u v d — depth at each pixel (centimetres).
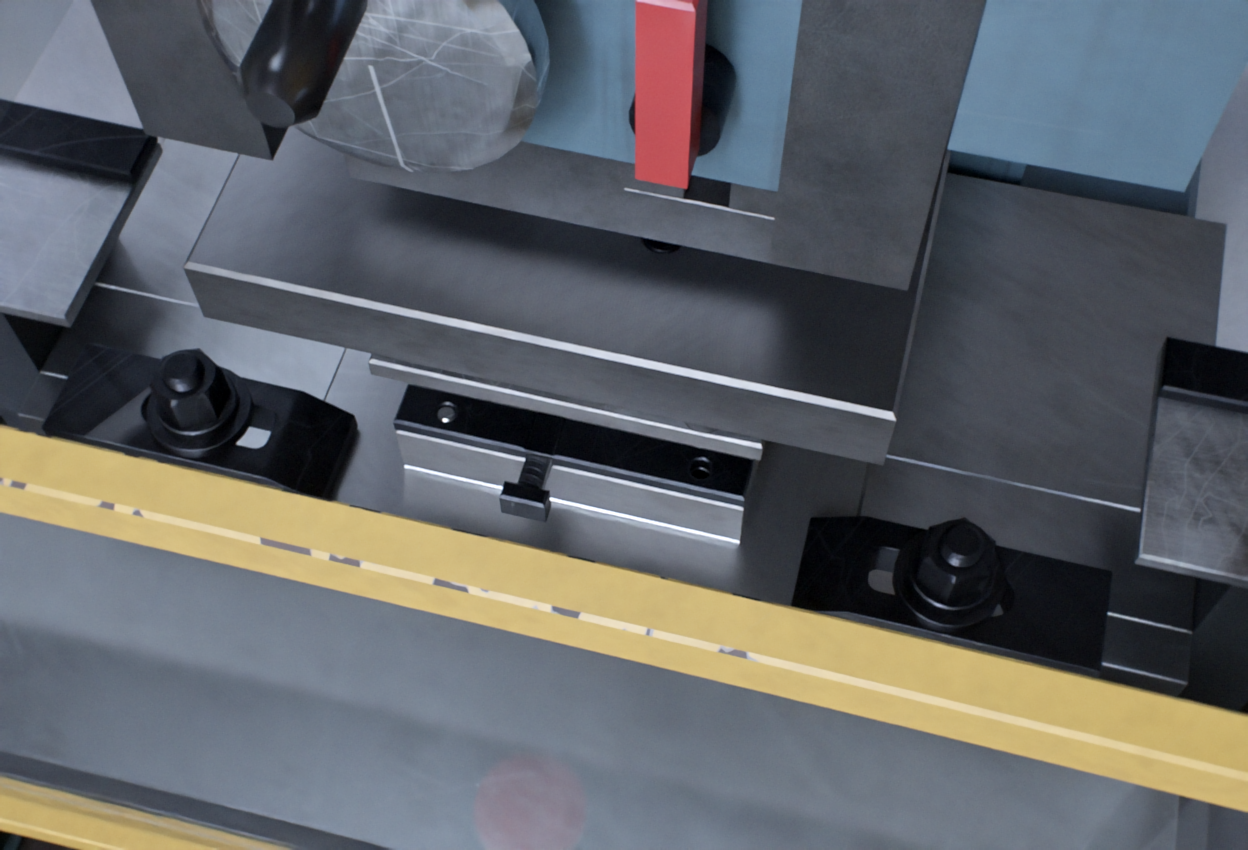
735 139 31.4
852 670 21.8
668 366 37.5
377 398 51.6
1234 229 108.9
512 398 44.6
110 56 124.7
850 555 46.9
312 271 39.0
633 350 37.7
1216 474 47.2
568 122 32.3
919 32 26.5
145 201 59.4
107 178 53.3
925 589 45.2
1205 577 46.0
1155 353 55.6
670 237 37.9
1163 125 25.6
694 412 38.8
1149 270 57.5
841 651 21.9
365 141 30.3
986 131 26.7
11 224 52.3
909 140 28.7
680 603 22.3
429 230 39.6
